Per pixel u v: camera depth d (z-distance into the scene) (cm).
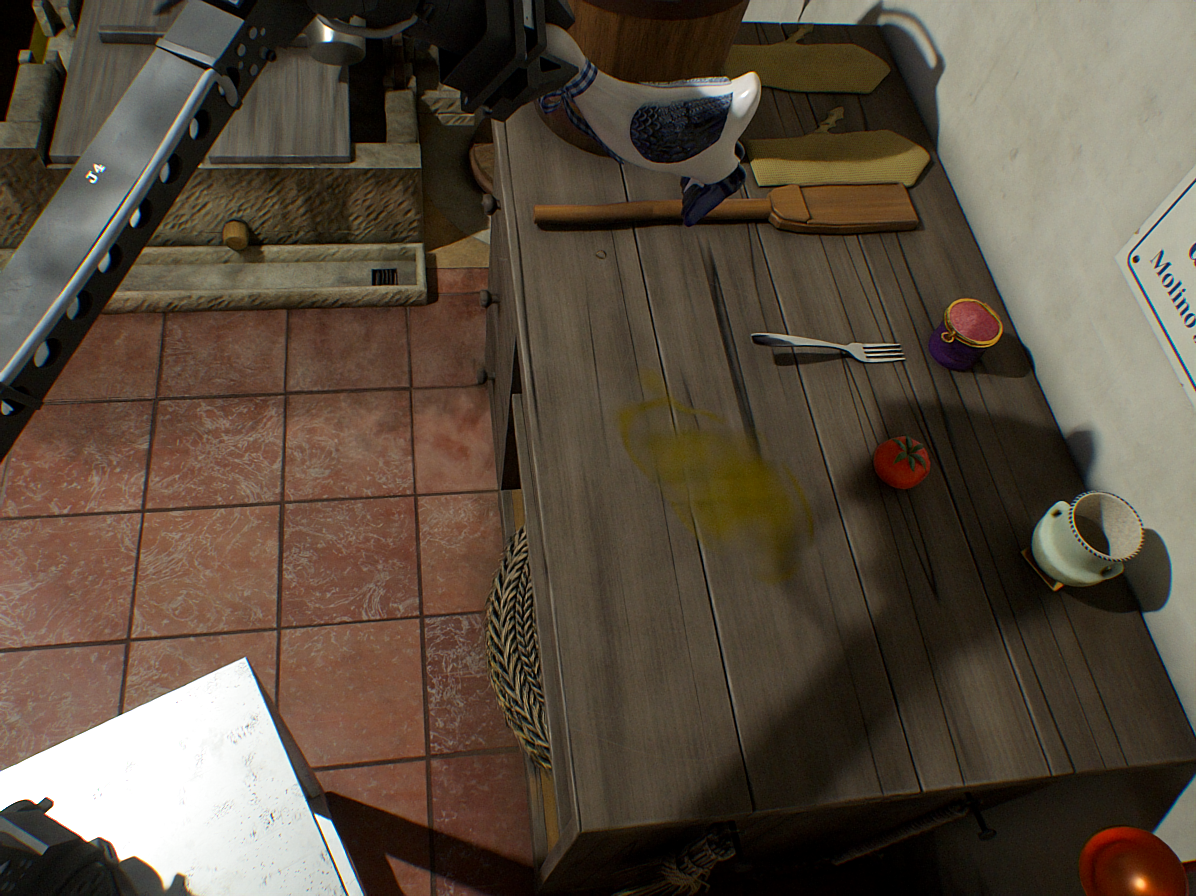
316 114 194.2
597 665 88.4
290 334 199.5
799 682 89.9
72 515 174.0
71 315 47.1
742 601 93.4
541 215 113.3
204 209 195.3
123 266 47.2
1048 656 94.3
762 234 119.4
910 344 113.0
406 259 211.5
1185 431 91.7
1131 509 91.8
